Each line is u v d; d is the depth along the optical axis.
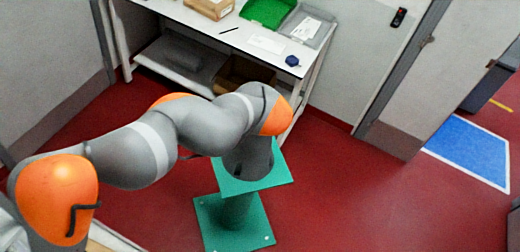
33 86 1.945
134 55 2.816
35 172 0.477
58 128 2.318
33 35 1.782
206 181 2.292
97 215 2.018
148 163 0.644
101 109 2.517
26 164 0.532
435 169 2.666
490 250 2.272
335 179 2.463
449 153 2.794
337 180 2.460
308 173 2.460
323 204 2.321
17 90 1.844
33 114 2.041
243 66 2.554
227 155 1.450
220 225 2.103
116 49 2.563
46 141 2.268
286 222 2.198
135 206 2.099
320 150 2.605
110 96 2.608
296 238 2.139
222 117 0.828
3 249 1.027
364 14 2.002
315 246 2.124
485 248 2.277
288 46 1.897
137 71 2.817
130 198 2.126
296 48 1.897
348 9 2.029
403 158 2.645
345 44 2.210
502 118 3.218
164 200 2.158
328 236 2.179
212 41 2.664
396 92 2.264
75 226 0.504
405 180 2.552
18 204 0.480
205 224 2.091
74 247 0.537
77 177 0.500
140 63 2.592
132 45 2.729
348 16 2.062
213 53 2.866
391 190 2.476
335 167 2.529
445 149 2.815
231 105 0.944
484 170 2.738
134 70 2.819
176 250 1.973
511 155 2.911
